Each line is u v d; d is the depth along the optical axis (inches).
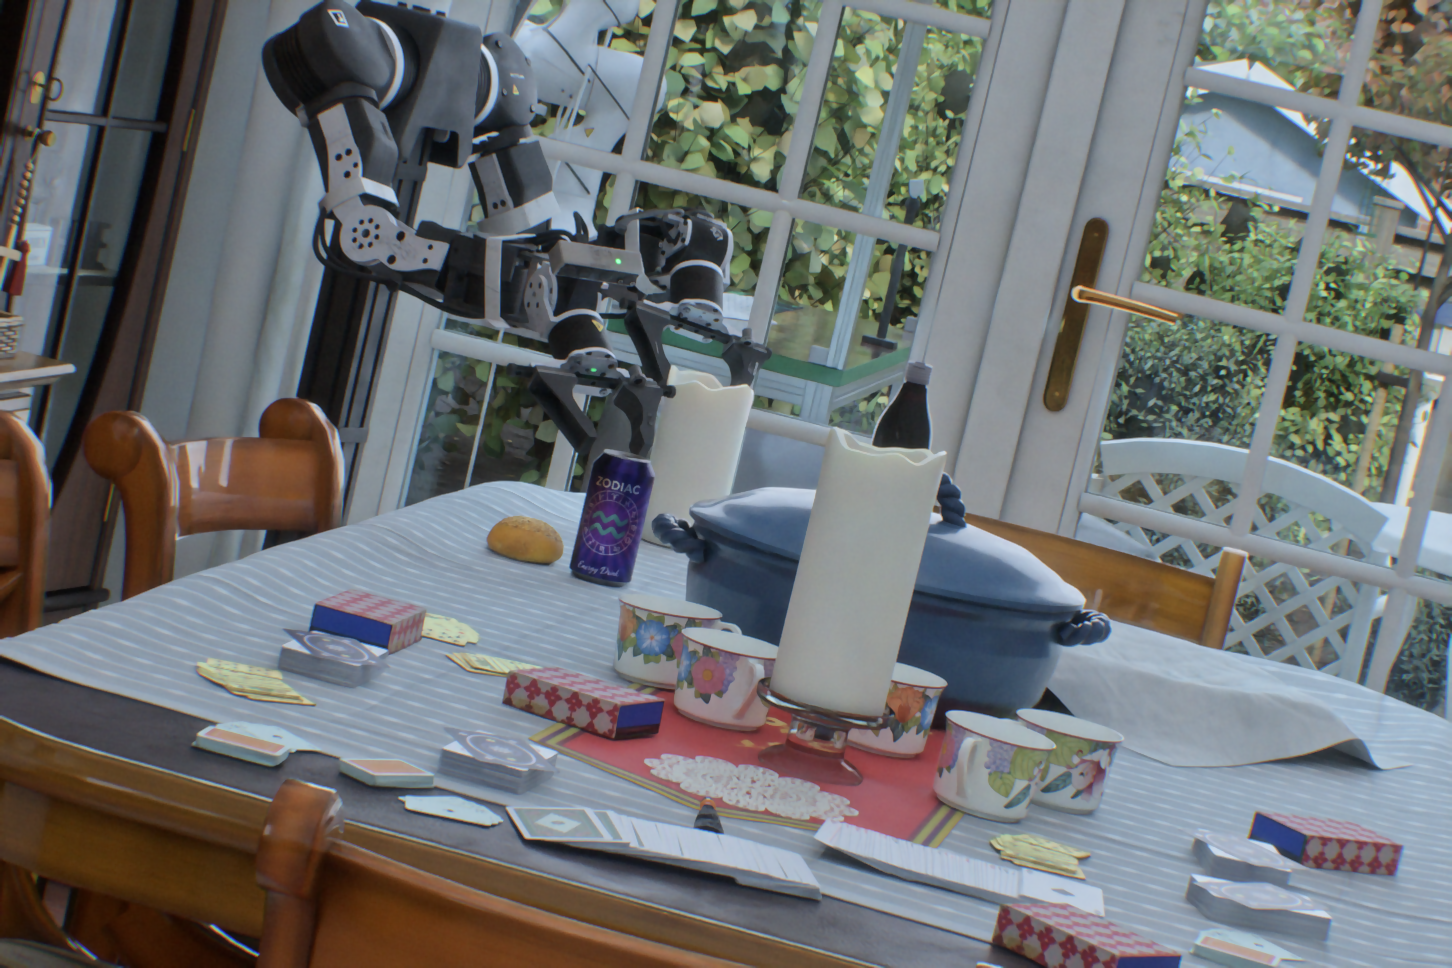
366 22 149.98
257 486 136.10
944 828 106.78
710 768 107.24
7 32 162.12
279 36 149.20
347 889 77.72
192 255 188.65
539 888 90.36
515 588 131.25
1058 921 93.43
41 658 100.50
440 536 137.14
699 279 153.47
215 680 103.19
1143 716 129.77
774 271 192.04
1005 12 188.50
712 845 95.67
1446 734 144.26
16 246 166.21
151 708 98.50
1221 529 188.96
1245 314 187.78
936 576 120.81
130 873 93.03
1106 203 188.28
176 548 187.61
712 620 118.19
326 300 155.54
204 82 179.14
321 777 95.14
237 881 92.54
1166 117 187.57
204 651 107.39
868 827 104.44
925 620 120.80
